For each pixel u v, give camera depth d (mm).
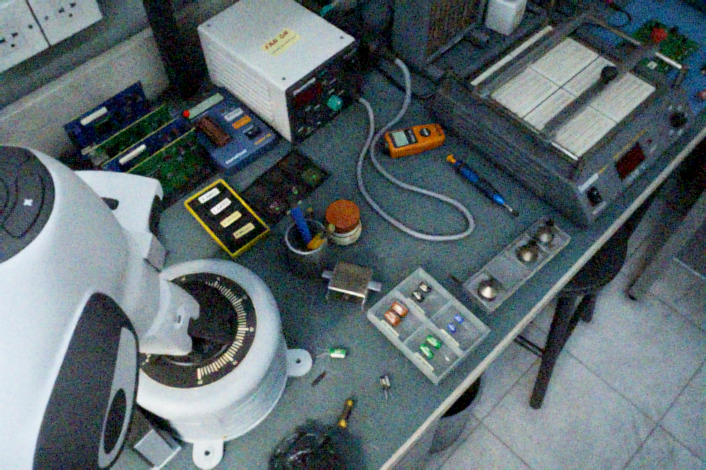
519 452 1491
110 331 317
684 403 1550
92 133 944
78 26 887
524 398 1562
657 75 980
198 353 575
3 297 274
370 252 892
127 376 337
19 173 289
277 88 910
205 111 1012
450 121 986
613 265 1231
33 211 280
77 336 303
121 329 324
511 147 914
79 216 304
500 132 919
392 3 1179
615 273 1223
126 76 996
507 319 832
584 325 1668
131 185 448
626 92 957
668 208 1873
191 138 896
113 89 993
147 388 662
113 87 991
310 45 950
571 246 894
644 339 1644
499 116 936
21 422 278
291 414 766
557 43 1017
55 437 284
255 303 715
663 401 1554
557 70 985
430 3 957
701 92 1037
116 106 943
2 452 275
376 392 780
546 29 1039
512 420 1533
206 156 994
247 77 959
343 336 822
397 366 799
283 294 857
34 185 287
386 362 802
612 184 898
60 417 287
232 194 940
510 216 923
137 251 401
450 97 959
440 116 1001
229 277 735
